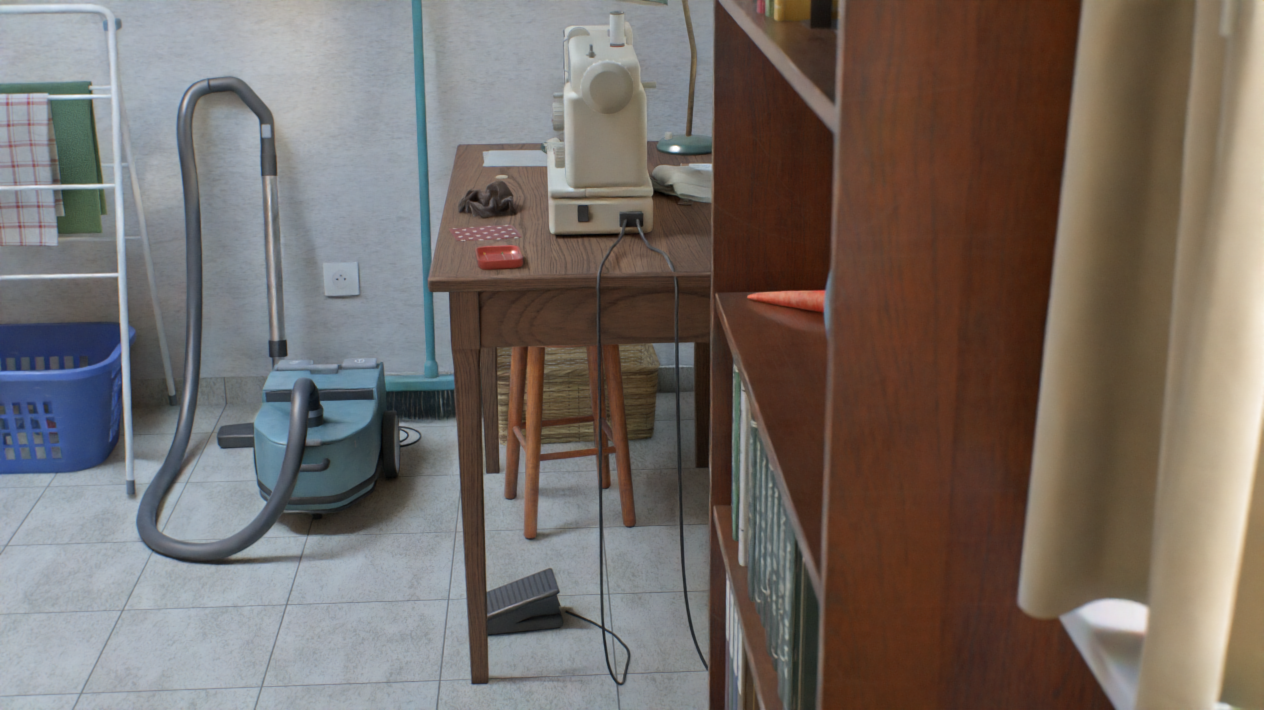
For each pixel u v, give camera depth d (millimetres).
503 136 4021
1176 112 1154
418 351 4180
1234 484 975
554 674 2896
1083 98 1127
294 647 2993
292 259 4085
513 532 3452
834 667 1472
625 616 3098
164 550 3335
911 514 1429
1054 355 1184
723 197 2326
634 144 2768
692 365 4233
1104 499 1239
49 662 2946
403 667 2922
